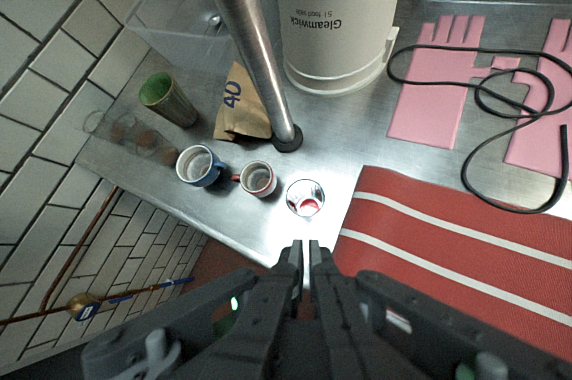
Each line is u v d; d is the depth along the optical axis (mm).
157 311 70
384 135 368
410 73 389
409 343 72
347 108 401
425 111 360
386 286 75
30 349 652
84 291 741
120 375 55
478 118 338
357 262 294
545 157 298
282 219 366
